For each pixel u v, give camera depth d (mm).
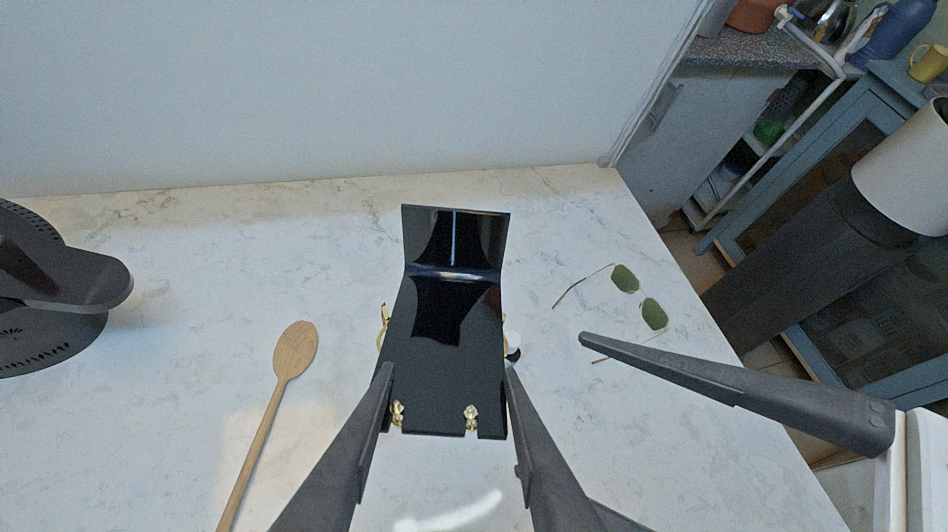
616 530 159
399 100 679
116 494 457
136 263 602
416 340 221
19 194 614
